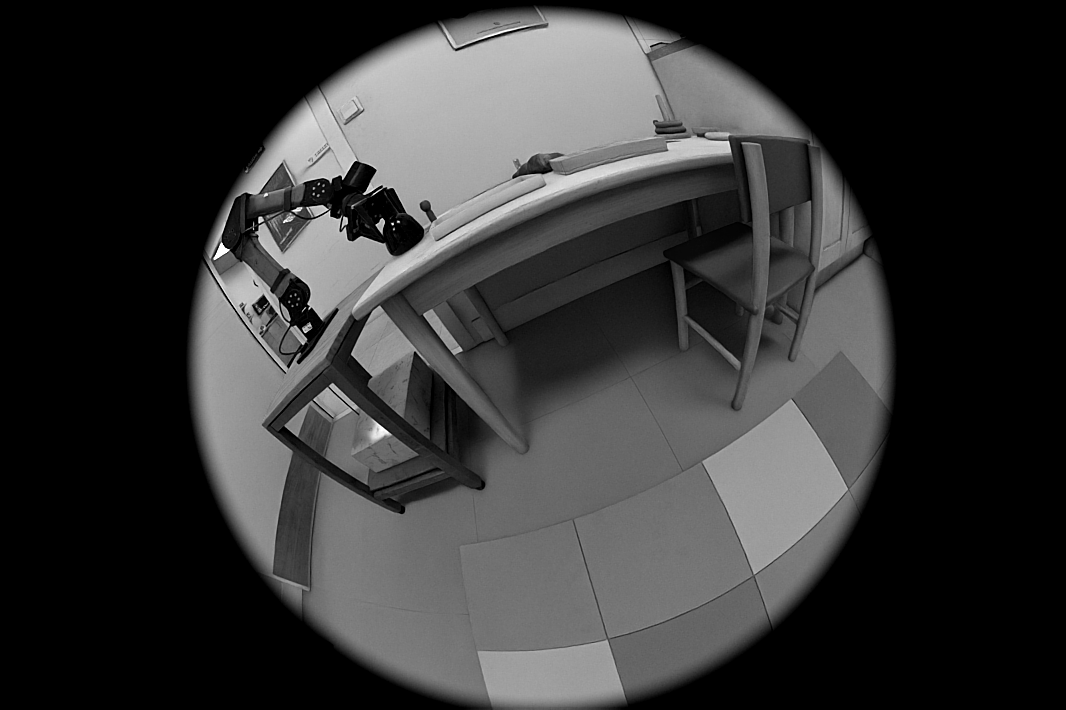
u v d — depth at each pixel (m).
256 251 0.303
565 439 0.679
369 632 0.371
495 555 0.514
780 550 0.267
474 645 0.345
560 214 0.354
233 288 2.382
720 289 0.406
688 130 0.607
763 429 0.459
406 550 0.584
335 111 0.388
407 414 0.598
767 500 0.356
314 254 1.621
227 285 2.214
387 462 0.609
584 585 0.407
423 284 0.379
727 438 0.498
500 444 0.744
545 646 0.318
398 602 0.457
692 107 0.495
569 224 0.366
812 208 0.250
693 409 0.586
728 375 0.597
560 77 0.512
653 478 0.521
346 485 0.536
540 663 0.285
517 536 0.535
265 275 0.342
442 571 0.516
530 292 1.026
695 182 0.337
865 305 0.421
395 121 0.510
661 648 0.242
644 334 0.812
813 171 0.193
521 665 0.287
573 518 0.529
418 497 0.709
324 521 0.751
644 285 0.977
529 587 0.436
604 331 0.891
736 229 0.497
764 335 0.611
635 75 0.503
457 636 0.368
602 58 0.454
